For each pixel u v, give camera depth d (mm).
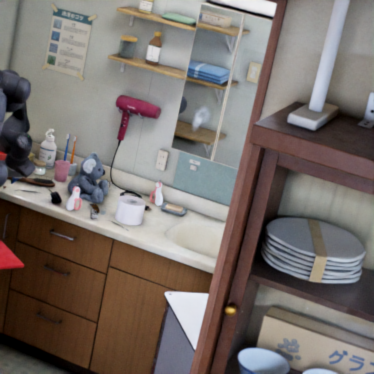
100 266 3870
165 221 4015
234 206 2147
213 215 4174
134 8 4078
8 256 3493
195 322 2954
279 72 2034
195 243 4070
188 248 4065
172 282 3758
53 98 4366
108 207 4035
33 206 3913
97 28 4193
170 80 4118
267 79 2044
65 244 3911
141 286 3818
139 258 3789
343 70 1978
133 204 3875
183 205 4220
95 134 4326
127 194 4242
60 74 4322
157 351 3160
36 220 3939
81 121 4338
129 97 4139
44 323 4054
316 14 1971
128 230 3827
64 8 4232
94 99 4285
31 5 4294
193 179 4177
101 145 4328
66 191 4117
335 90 1996
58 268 3954
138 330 3875
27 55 4366
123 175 4300
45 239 3944
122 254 3816
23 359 4162
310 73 2008
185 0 4001
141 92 4185
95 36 4206
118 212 3898
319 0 1961
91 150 4354
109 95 4250
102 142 4322
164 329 3124
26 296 4056
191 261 3688
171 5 4031
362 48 1951
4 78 3357
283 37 2011
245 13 3773
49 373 4097
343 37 1961
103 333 3946
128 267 3820
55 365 4173
